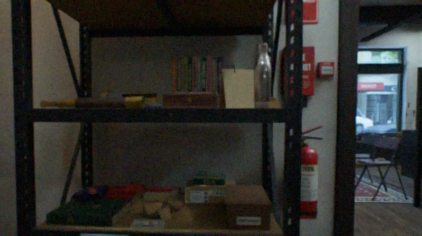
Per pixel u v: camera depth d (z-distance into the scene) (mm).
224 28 1583
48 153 1736
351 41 1585
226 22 1497
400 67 6063
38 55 1714
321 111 1635
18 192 1106
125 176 1715
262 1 1215
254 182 1673
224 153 1676
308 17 1612
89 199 1337
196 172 1690
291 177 1044
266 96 1081
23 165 1100
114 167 1716
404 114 6054
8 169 1755
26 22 1086
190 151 1686
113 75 1693
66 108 1083
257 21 1479
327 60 1621
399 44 5982
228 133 1670
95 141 1716
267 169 1624
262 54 1086
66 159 1731
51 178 1741
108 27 1579
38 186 1748
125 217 1250
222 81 1272
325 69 1576
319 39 1618
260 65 1080
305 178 1489
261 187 1365
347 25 1583
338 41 1610
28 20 1097
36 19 1706
